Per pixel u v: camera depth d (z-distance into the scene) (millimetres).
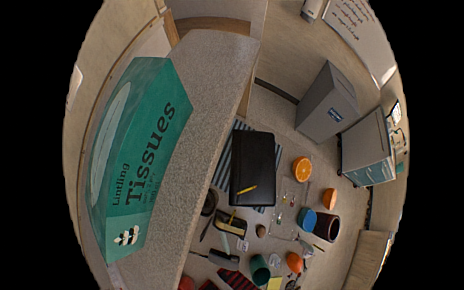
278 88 1394
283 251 371
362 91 567
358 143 793
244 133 482
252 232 400
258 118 1368
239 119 528
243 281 327
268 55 1068
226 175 457
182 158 142
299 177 407
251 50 205
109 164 52
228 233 398
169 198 127
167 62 80
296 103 1423
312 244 369
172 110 115
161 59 81
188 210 124
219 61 192
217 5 2012
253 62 199
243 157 454
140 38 821
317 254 898
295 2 471
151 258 98
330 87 632
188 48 211
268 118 1372
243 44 211
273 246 380
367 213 891
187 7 2122
